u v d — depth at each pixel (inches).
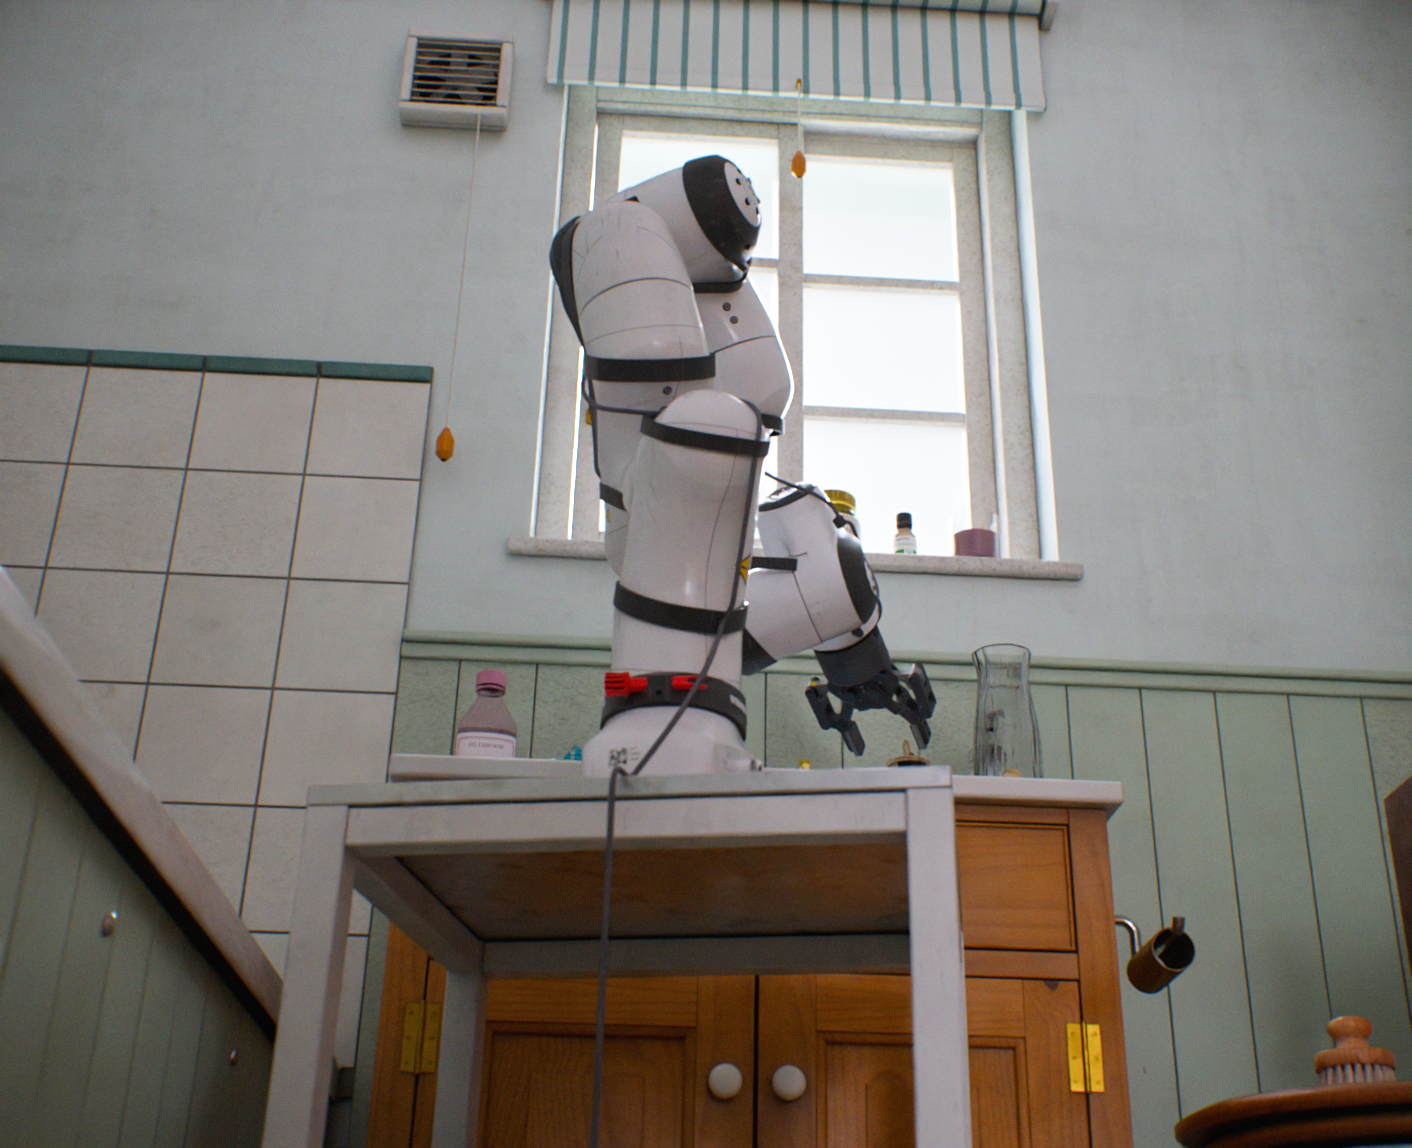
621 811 48.26
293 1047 46.45
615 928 60.72
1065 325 99.33
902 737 86.86
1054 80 107.48
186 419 92.40
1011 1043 66.54
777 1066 65.46
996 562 91.47
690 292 63.67
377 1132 63.46
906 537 93.28
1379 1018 82.15
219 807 83.13
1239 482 95.43
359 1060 78.22
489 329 96.63
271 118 102.15
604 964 44.93
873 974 67.57
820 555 69.33
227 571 88.62
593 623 89.11
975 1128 65.03
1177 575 92.60
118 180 99.45
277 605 87.97
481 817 48.73
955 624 90.44
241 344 95.13
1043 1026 66.79
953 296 107.48
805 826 47.36
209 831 82.58
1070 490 94.49
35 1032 38.15
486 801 48.94
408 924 56.27
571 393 99.28
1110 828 85.48
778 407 70.28
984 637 90.22
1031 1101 65.50
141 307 95.76
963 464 102.16
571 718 86.17
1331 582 93.03
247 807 83.24
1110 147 105.39
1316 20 111.19
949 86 105.73
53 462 90.80
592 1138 43.01
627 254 62.92
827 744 86.43
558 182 102.45
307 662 86.71
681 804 48.12
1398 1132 53.78
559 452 97.51
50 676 36.15
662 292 62.47
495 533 91.02
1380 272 102.52
